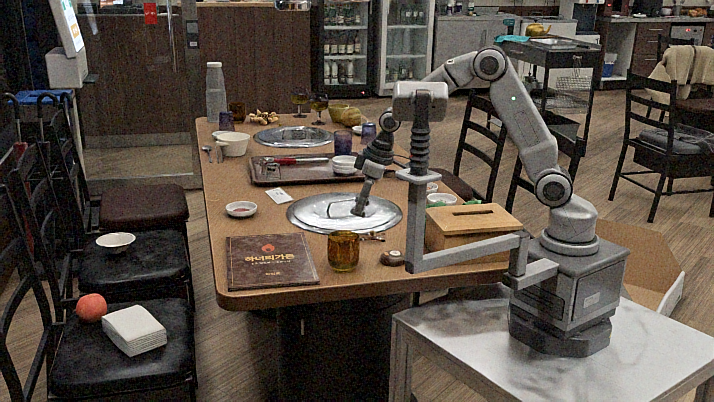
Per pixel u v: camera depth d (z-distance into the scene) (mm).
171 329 1835
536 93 5394
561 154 5264
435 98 1088
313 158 2404
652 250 3036
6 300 2895
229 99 5317
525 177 4685
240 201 1965
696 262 3396
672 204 4212
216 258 1651
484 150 5334
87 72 3666
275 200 2046
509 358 1414
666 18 7759
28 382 1681
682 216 4014
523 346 1460
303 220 1868
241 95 5331
